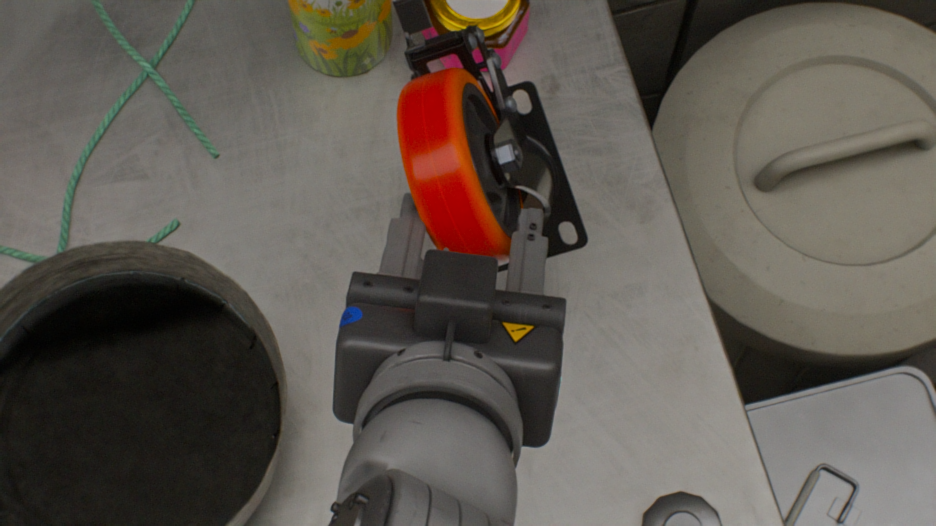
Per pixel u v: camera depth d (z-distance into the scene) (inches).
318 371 39.42
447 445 26.26
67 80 41.93
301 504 38.35
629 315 39.97
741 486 38.58
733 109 59.49
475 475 26.31
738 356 62.73
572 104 41.83
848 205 58.52
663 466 38.73
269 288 40.11
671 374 39.48
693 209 58.64
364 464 26.03
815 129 59.50
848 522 56.42
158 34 42.39
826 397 57.95
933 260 57.71
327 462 38.69
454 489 26.11
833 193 58.67
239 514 35.13
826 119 59.64
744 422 39.10
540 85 42.00
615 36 42.50
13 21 42.48
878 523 56.47
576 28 42.56
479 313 27.90
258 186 41.01
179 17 42.37
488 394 27.06
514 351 28.23
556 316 29.10
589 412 39.15
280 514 38.26
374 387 27.45
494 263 28.73
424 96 31.85
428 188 31.30
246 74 42.03
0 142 41.34
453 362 27.52
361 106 41.76
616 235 40.66
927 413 57.79
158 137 41.43
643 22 61.67
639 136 41.55
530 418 28.67
